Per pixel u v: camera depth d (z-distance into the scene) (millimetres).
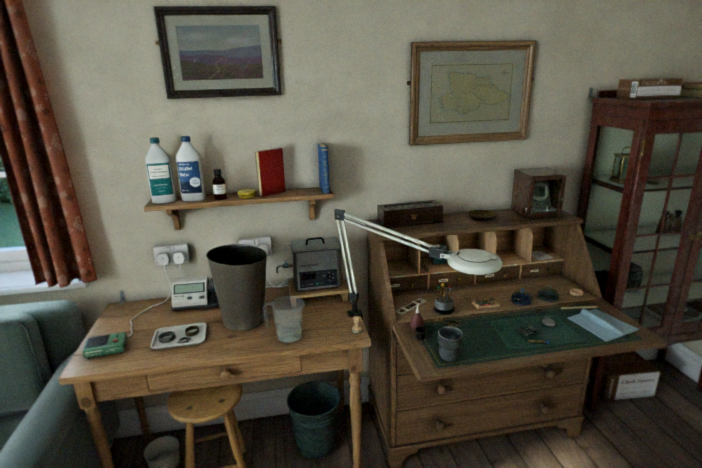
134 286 2113
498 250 2366
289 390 2444
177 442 2181
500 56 2067
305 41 1906
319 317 1928
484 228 2040
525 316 1896
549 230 2343
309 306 2021
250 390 2411
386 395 2088
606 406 2472
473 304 1991
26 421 1575
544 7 2040
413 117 2073
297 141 2034
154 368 1627
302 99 1979
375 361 2278
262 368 1752
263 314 1889
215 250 1891
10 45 1645
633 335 1745
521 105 2159
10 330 1742
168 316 1965
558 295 2063
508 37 2055
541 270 2237
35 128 1785
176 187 2003
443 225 2086
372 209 2204
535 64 2118
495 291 2115
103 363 1652
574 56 2140
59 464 1627
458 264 1599
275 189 2004
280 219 2137
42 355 1838
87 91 1818
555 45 2106
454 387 2037
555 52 2117
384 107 2055
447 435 2123
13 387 1796
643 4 2119
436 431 2103
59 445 1586
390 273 2121
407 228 2058
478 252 1660
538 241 2400
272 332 1825
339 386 2403
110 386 1662
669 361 2817
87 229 1991
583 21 2094
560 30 2088
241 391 1942
